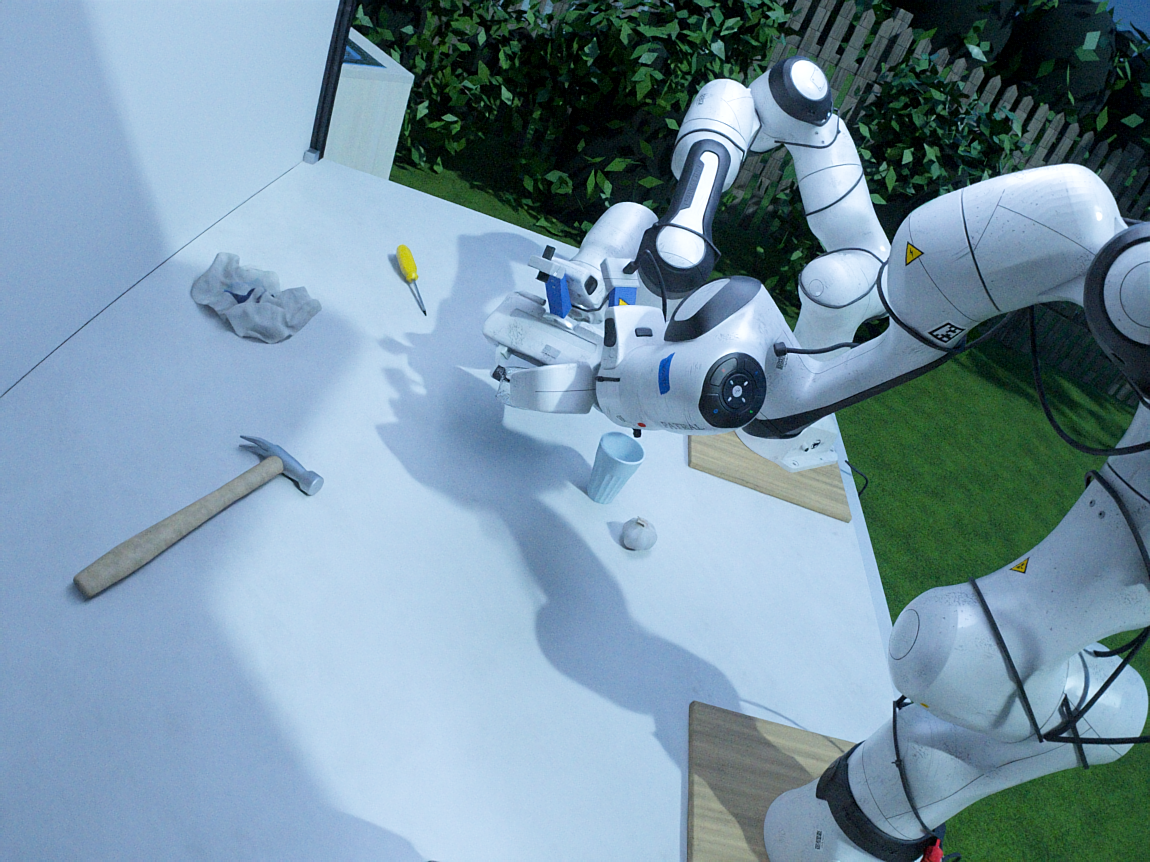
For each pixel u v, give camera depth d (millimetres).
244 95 1271
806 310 1194
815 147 1177
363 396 1132
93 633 695
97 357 990
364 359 1202
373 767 706
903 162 3480
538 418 1241
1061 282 538
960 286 573
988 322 5112
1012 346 5200
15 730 588
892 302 635
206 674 714
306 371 1130
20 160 751
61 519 778
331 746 707
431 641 846
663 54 3167
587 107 3565
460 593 913
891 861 666
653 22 3270
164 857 565
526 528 1039
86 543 769
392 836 659
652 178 3613
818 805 721
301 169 1664
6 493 770
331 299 1301
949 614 557
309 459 994
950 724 645
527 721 808
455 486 1054
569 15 3320
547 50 3378
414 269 1423
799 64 1105
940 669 543
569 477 1154
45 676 640
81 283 982
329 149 2316
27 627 668
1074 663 546
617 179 3797
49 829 539
